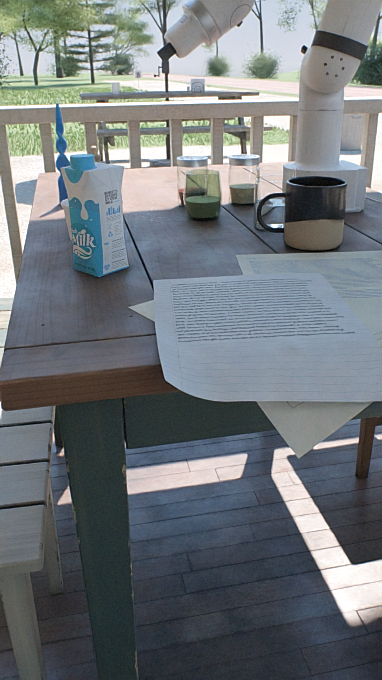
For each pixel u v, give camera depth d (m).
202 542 1.360
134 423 0.624
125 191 1.293
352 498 1.491
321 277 0.750
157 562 1.307
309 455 1.657
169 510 1.460
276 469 1.602
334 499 1.488
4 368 0.539
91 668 1.076
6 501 0.824
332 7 0.876
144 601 1.212
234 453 1.671
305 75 0.964
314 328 0.604
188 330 0.608
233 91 6.136
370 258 0.826
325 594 1.221
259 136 1.845
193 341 0.582
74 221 0.753
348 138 7.321
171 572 1.281
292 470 1.597
